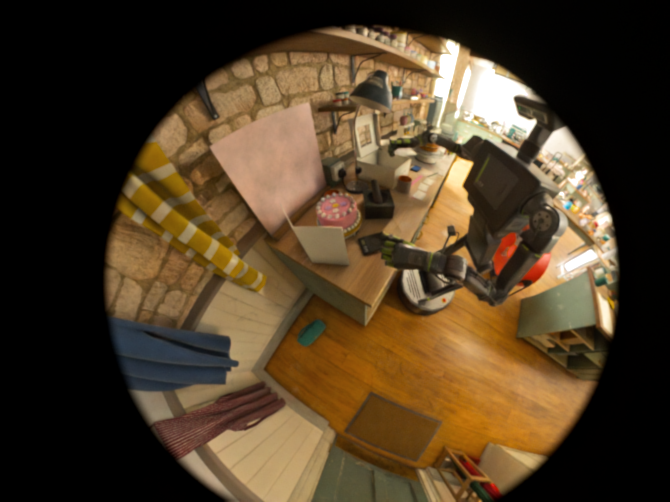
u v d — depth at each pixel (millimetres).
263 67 205
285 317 1238
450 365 1178
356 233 623
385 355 1255
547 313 898
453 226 356
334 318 1397
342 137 772
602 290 440
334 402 1096
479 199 449
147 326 225
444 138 530
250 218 612
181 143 197
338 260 558
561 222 195
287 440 597
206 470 195
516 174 264
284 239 649
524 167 233
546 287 1407
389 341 1302
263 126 303
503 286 413
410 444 894
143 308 265
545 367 1000
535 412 811
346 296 626
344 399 1107
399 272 1559
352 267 580
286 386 1144
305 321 1389
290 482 339
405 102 652
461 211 1937
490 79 2088
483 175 387
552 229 216
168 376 261
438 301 1174
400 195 746
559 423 651
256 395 750
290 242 640
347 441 913
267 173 434
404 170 748
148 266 260
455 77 1481
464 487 411
